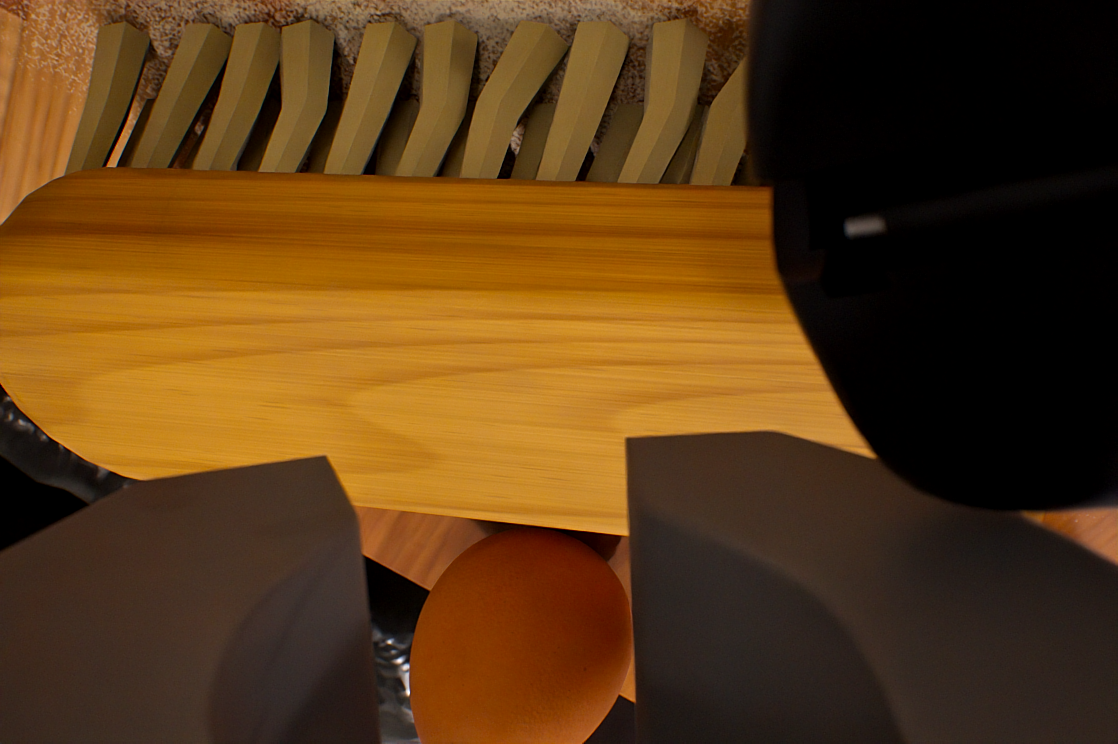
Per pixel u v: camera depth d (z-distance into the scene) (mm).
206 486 130
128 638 94
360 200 265
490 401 262
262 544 110
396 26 298
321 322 263
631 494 128
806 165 92
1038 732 79
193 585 102
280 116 294
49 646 94
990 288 93
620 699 1612
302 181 273
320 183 271
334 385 272
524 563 358
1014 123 86
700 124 286
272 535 112
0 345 294
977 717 80
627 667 366
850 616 91
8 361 296
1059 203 91
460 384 262
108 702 86
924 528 104
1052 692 82
